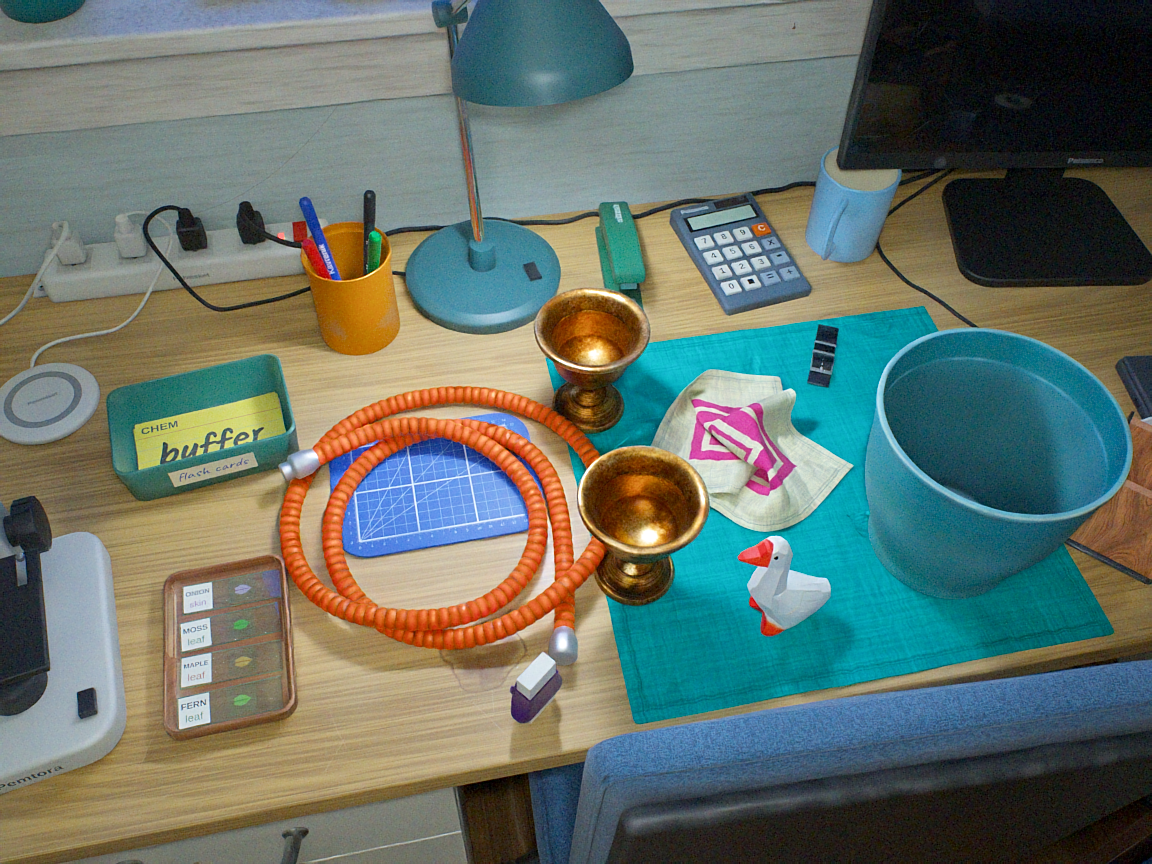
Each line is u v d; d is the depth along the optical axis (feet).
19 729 2.391
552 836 3.295
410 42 3.143
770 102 3.647
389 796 2.484
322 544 2.844
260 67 3.107
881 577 2.817
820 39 3.433
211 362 3.249
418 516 2.897
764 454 2.921
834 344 3.332
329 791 2.424
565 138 3.588
